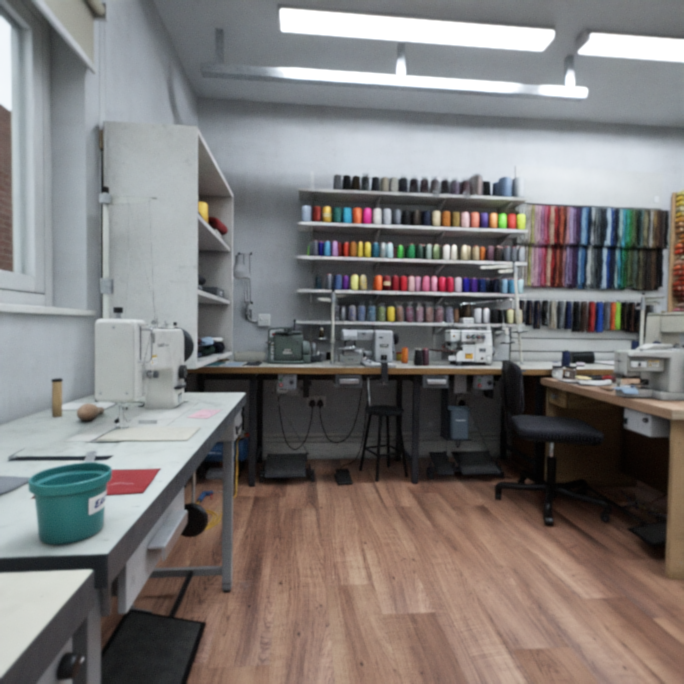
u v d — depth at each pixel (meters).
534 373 2.809
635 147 3.484
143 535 0.601
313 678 1.250
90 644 0.539
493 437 3.440
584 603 1.612
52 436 0.995
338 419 3.338
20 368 1.209
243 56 2.672
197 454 0.908
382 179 3.080
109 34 1.735
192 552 1.929
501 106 3.224
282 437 3.296
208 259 2.531
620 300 3.502
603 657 1.349
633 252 3.453
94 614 0.549
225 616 1.509
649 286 3.481
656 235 3.439
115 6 1.787
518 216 3.179
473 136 3.360
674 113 3.298
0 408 1.132
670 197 3.526
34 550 0.496
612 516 2.372
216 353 2.327
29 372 1.249
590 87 2.959
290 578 1.741
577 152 3.441
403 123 3.307
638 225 3.436
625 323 3.458
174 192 1.674
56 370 1.386
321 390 3.319
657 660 1.341
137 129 1.654
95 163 1.628
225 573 1.634
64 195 1.553
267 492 2.635
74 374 1.495
